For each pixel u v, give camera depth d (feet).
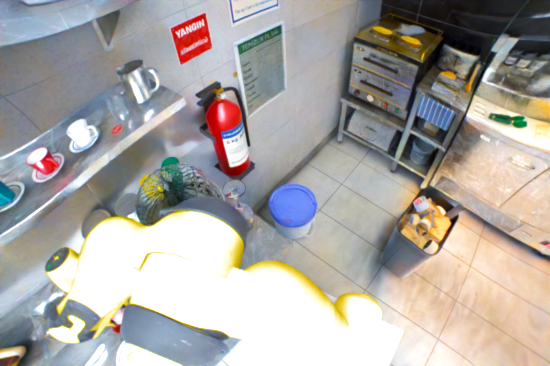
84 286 1.093
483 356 4.366
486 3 4.776
